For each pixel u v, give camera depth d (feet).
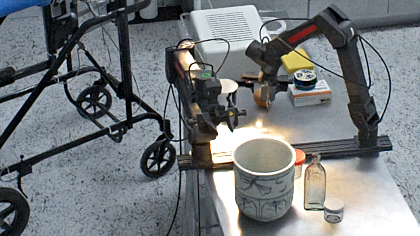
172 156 14.818
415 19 18.794
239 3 17.568
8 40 18.426
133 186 14.664
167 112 16.327
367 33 18.511
